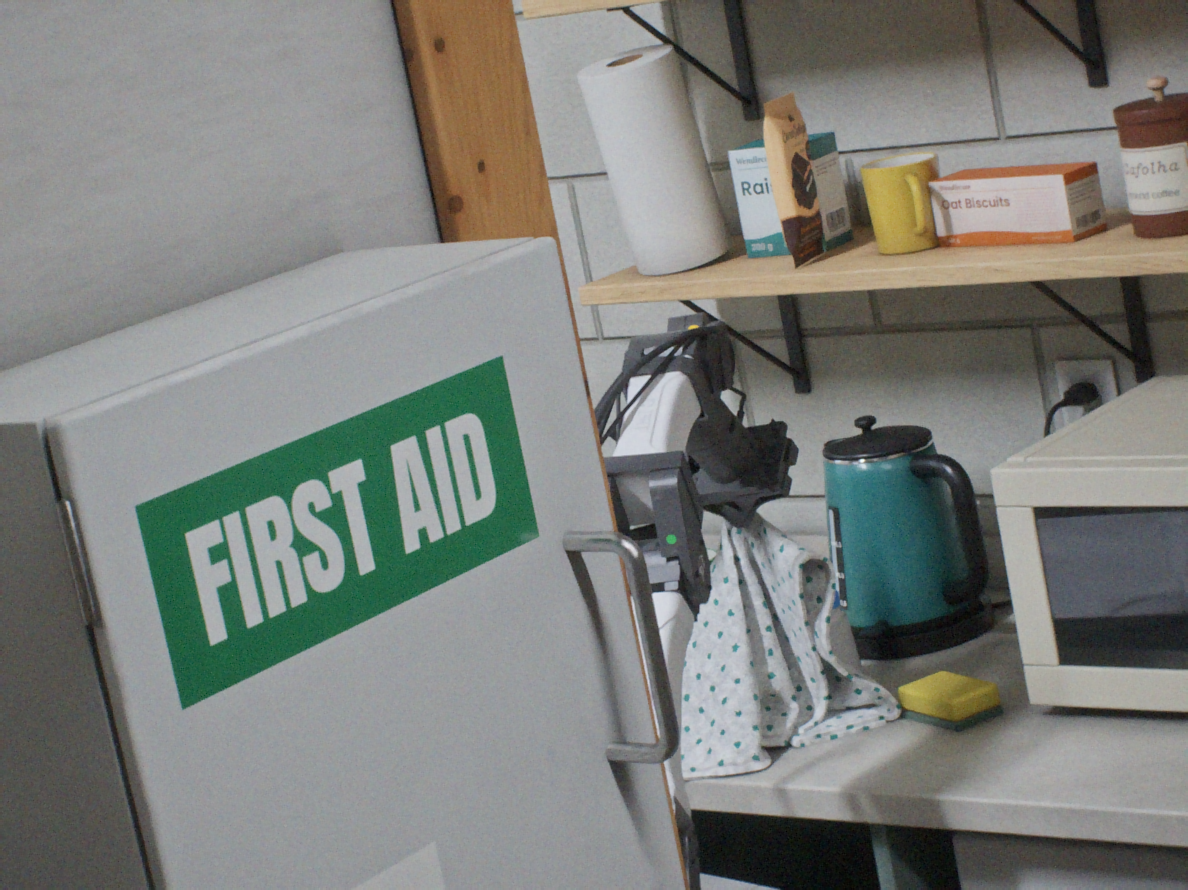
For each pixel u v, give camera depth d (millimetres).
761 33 3445
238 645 1099
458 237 1350
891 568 3254
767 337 3561
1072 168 3086
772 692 3052
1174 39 3136
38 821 1108
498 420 1209
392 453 1162
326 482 1134
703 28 3492
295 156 1291
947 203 3173
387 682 1158
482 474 1201
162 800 1070
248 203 1269
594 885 1250
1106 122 3211
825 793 2906
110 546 1054
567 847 1237
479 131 1357
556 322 1237
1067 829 2746
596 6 3267
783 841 3503
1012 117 3278
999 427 3400
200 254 1248
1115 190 3227
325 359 1136
